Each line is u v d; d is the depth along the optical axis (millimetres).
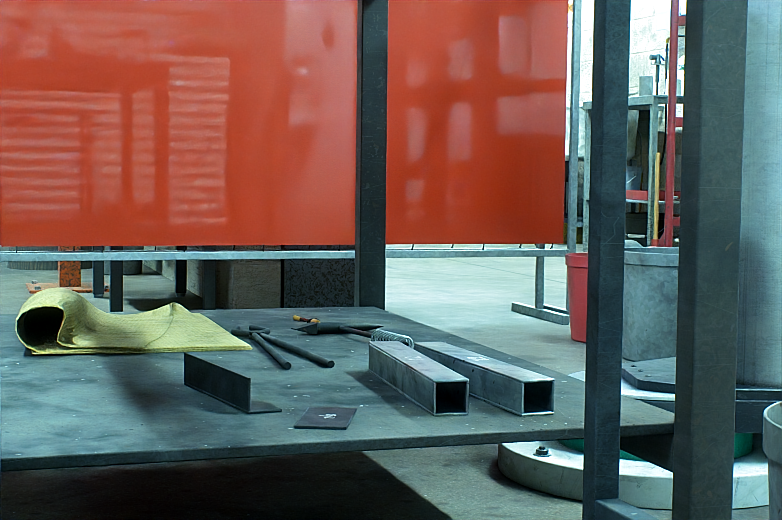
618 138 1156
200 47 3712
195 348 1810
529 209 4054
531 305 4552
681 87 6967
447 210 3972
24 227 3600
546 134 4055
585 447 1189
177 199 3722
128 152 3671
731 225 1305
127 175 3675
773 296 1903
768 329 1908
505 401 1397
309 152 3829
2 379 1557
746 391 1894
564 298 4816
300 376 1605
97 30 3623
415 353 1545
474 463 2096
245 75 3757
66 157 3621
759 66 1893
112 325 2022
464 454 2161
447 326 3913
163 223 3714
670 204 3960
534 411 1376
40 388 1498
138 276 5529
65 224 3633
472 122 3978
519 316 4206
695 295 1299
